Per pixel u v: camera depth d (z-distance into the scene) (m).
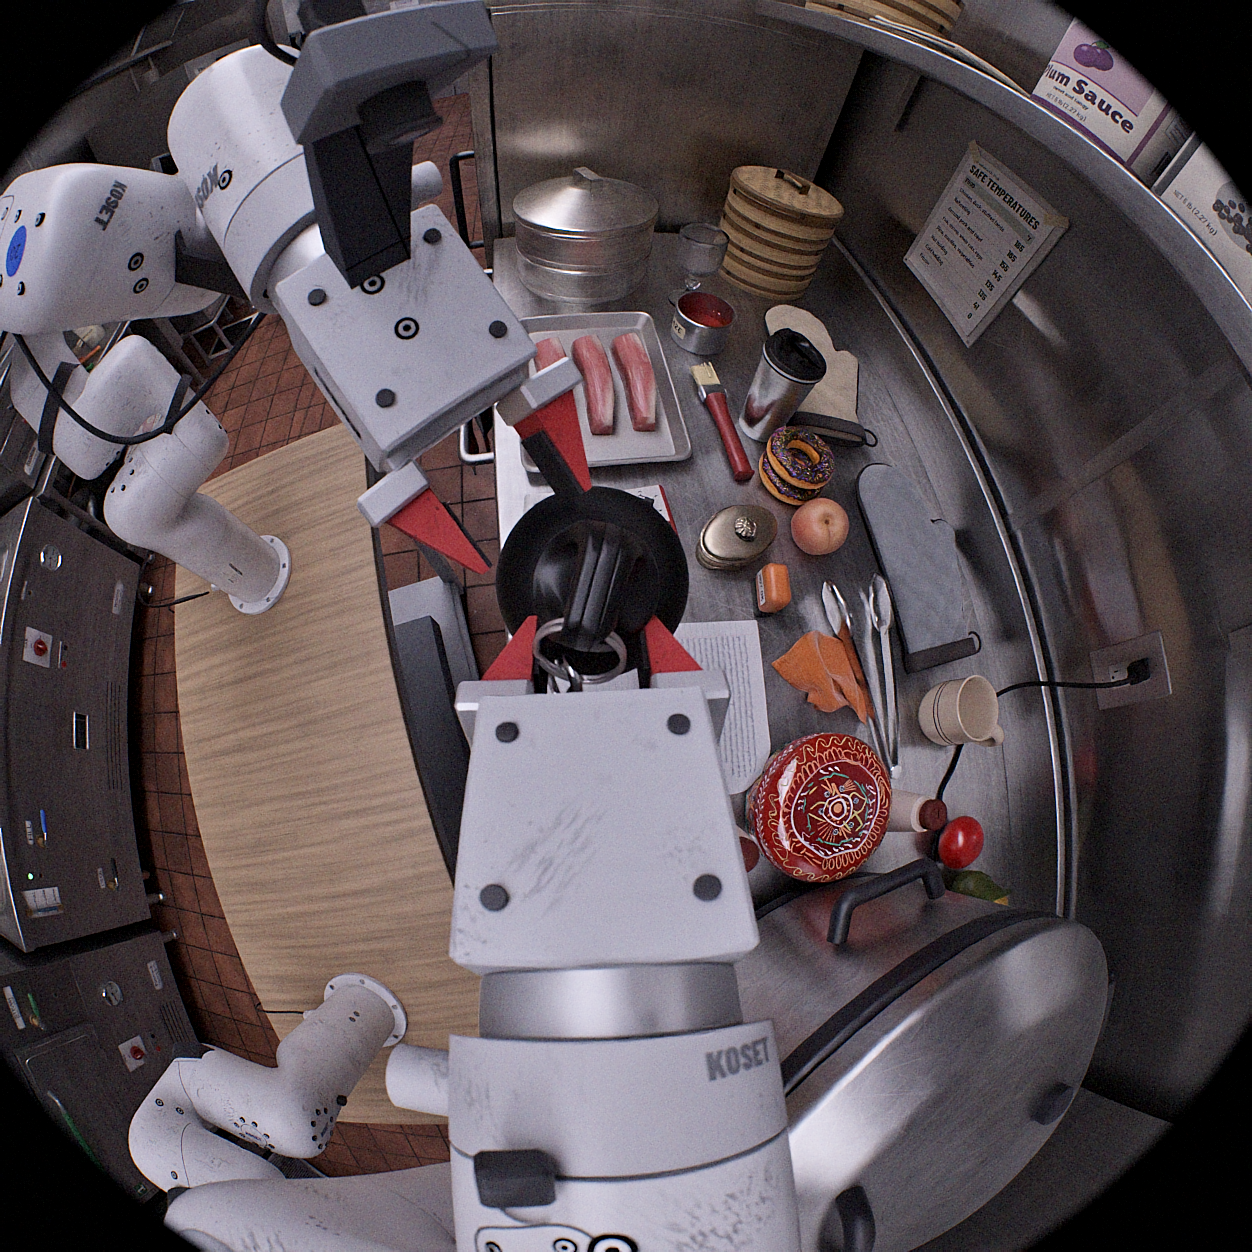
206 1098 0.148
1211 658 0.232
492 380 0.141
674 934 0.080
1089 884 0.385
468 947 0.077
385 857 0.514
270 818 0.506
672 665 0.160
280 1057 0.251
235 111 0.058
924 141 0.416
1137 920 0.272
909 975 0.232
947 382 0.637
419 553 1.540
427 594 1.352
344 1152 0.819
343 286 0.108
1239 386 0.129
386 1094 0.397
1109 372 0.318
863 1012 0.223
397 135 0.052
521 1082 0.054
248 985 1.033
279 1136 0.152
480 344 0.135
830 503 0.584
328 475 0.649
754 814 0.491
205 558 0.435
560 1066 0.055
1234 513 0.182
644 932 0.081
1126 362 0.285
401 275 0.117
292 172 0.081
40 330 0.059
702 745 0.116
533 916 0.083
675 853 0.094
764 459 0.650
